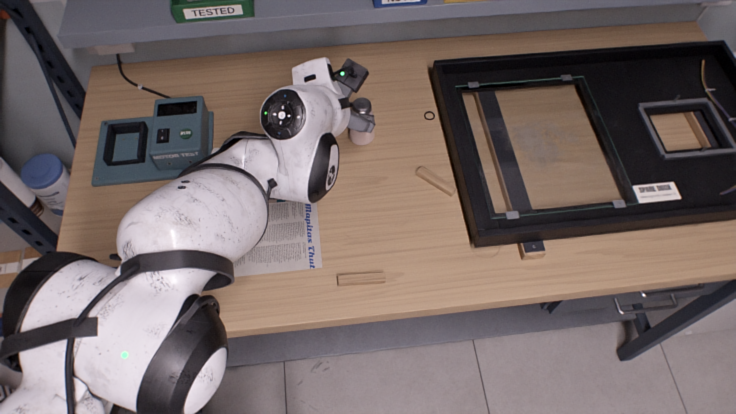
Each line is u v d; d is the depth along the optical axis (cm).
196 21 101.7
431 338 165.4
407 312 98.4
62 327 45.0
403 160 115.1
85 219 107.1
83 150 115.8
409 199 110.2
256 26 103.4
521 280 101.3
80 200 109.4
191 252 49.2
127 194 110.2
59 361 46.0
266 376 179.6
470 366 181.8
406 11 104.5
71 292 47.2
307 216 107.9
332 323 98.8
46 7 114.9
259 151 80.1
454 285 100.7
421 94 124.6
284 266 102.3
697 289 113.0
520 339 186.7
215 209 53.0
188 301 48.9
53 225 151.4
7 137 149.0
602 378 180.0
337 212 108.5
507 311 170.0
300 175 77.8
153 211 49.2
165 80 126.3
